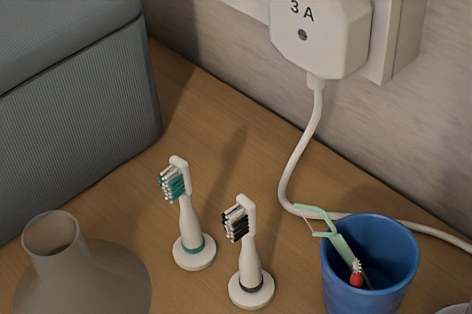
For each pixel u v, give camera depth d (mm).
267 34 410
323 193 386
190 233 335
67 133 356
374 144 390
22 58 307
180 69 481
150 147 421
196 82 468
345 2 267
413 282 336
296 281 341
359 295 283
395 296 288
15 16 327
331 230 308
